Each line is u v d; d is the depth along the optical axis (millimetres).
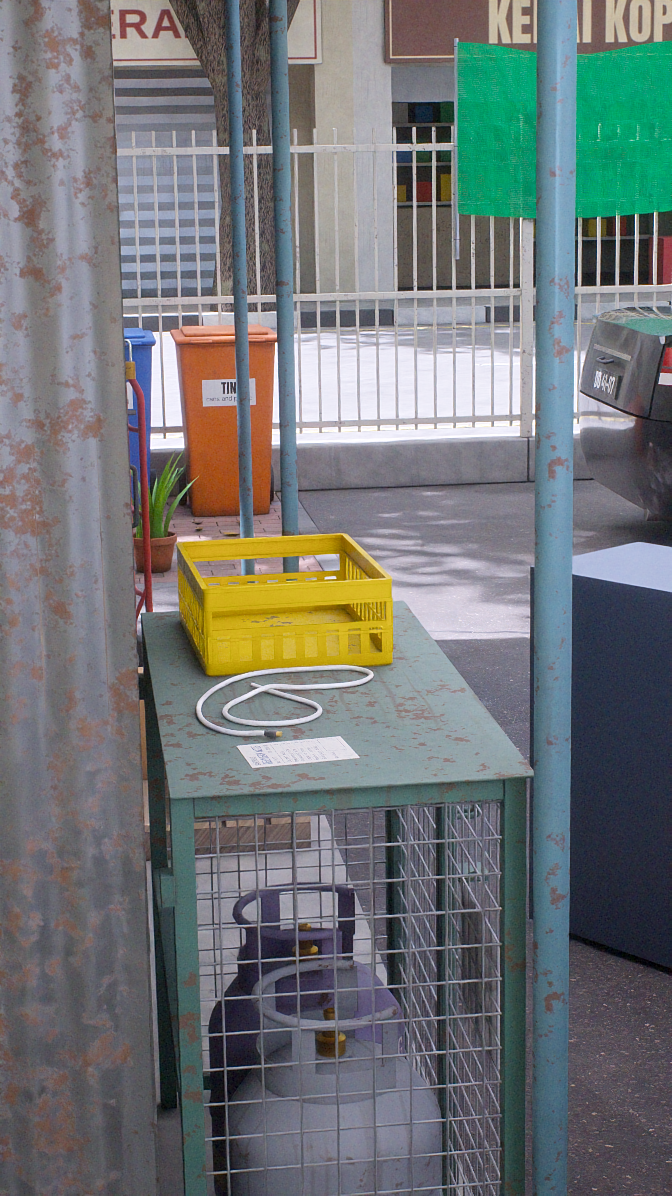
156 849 3584
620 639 4204
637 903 4291
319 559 8731
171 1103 3696
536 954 2557
